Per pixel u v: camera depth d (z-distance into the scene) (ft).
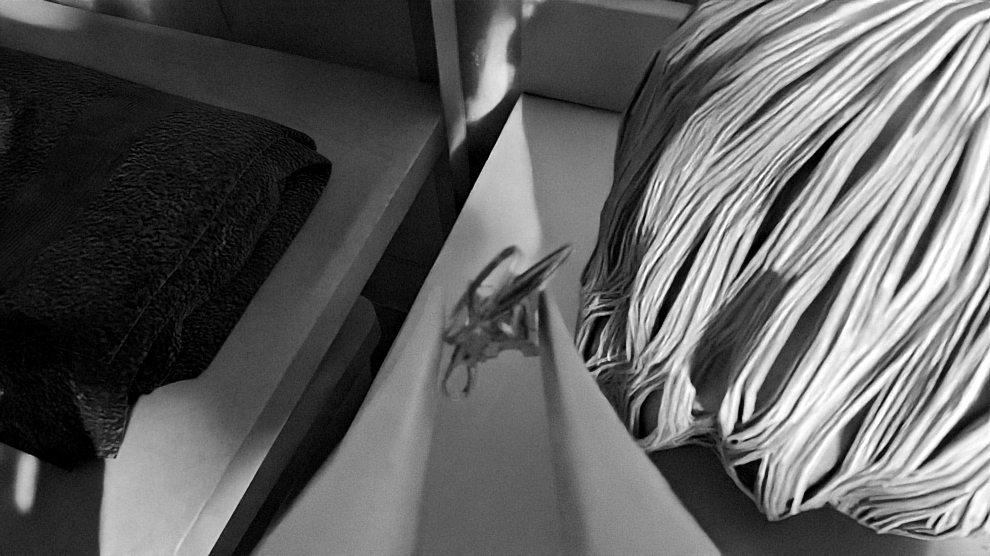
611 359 0.921
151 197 1.151
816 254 0.519
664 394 0.780
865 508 0.683
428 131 1.544
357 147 1.518
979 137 0.480
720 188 0.597
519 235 1.301
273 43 1.821
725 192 0.601
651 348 0.759
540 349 0.533
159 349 1.116
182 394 1.149
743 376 0.607
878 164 0.504
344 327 1.869
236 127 1.264
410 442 0.362
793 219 0.531
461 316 1.190
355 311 1.870
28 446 1.061
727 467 0.741
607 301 0.913
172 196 1.154
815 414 0.585
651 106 0.749
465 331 0.481
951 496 0.578
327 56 1.788
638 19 1.312
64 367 1.011
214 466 1.069
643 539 0.291
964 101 0.489
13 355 1.016
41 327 0.995
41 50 1.784
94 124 1.253
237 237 1.244
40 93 1.328
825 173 0.515
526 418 1.067
